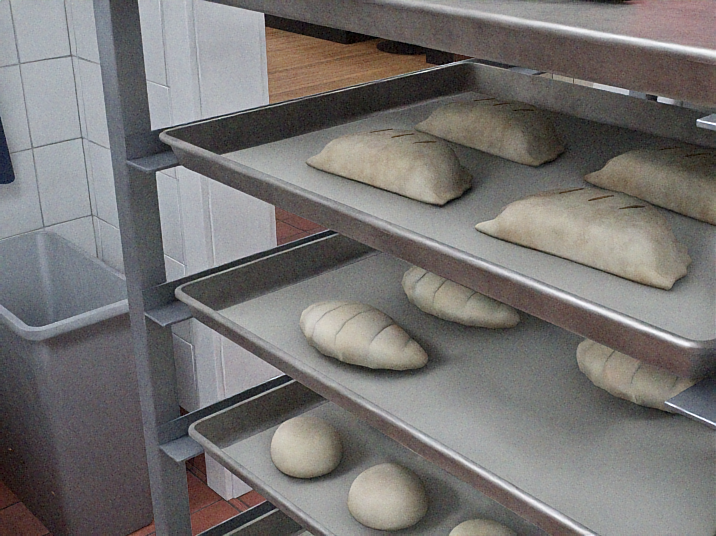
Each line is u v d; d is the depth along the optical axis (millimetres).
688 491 596
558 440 647
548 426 662
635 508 583
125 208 803
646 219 573
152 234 815
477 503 796
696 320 516
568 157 760
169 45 2102
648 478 609
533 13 615
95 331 2131
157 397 865
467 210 665
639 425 661
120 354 2191
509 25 475
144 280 822
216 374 2343
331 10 581
